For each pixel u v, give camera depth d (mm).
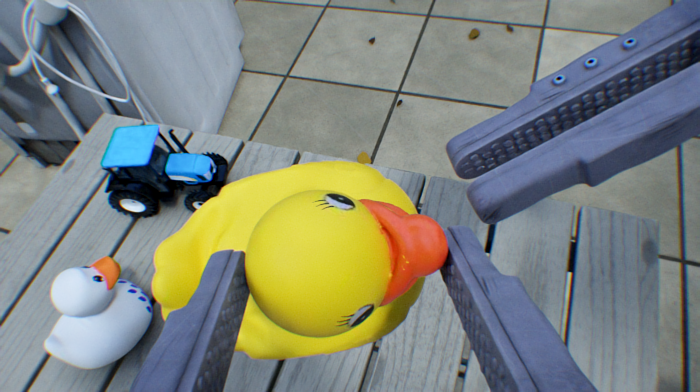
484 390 334
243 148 497
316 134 1468
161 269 188
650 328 341
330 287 132
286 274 132
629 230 386
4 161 1600
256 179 202
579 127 150
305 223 136
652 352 332
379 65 1604
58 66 1106
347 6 1817
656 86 143
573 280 372
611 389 323
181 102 1307
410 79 1548
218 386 113
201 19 1389
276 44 1747
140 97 1155
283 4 1888
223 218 203
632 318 347
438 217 418
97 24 975
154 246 442
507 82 1481
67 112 1223
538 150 154
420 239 138
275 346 195
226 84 1576
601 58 156
